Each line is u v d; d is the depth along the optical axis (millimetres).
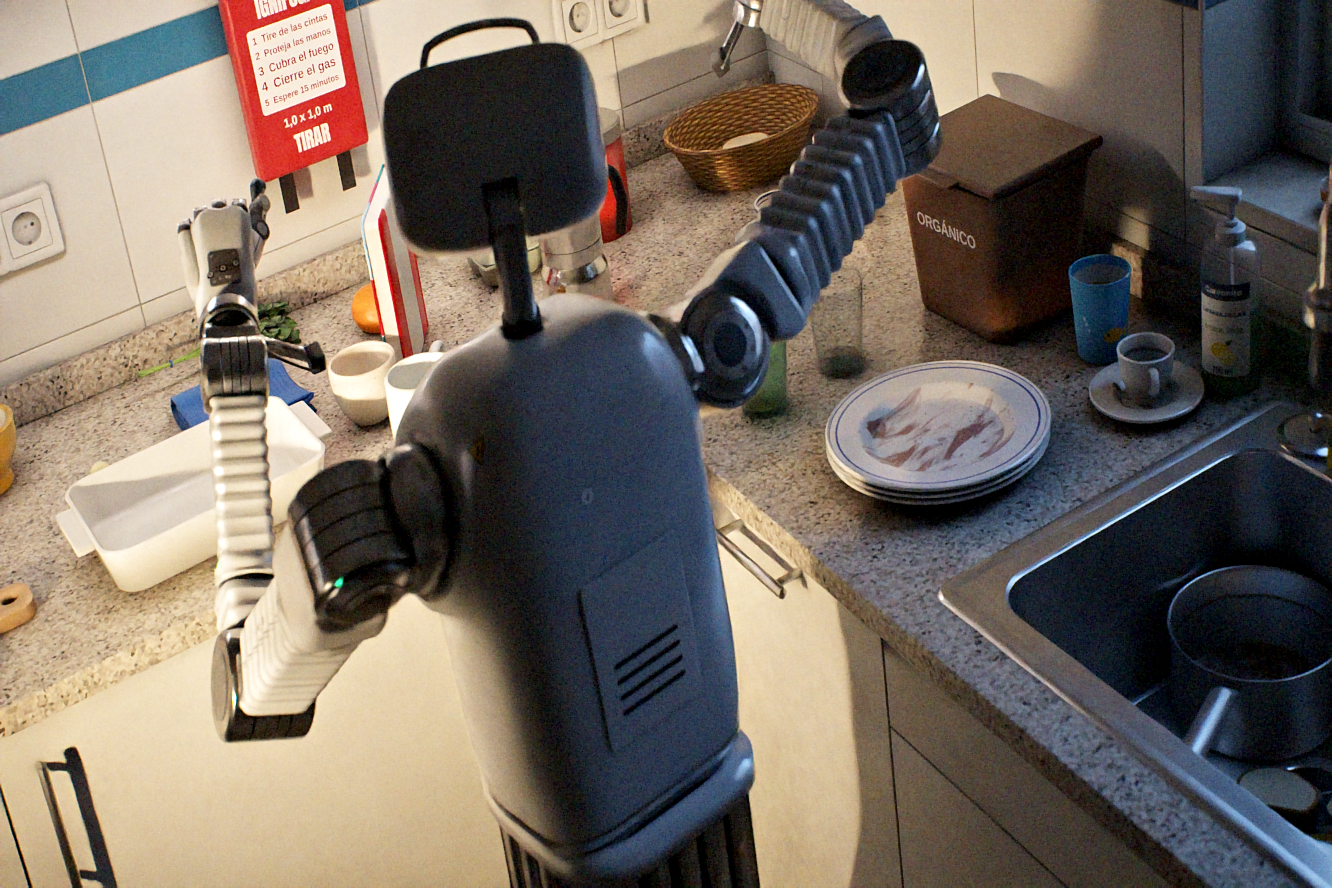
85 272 2596
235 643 1813
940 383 2225
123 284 2628
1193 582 2073
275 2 2573
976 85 2584
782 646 2276
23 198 2515
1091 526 1994
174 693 2198
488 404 1556
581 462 1579
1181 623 2069
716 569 1701
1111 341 2246
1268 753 1958
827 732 2233
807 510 2111
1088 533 1987
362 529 1555
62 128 2524
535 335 1618
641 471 1618
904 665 2012
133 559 2166
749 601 2324
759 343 1745
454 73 1562
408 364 2354
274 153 2633
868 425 2181
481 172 1557
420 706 2380
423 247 1574
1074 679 1798
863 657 2093
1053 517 2023
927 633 1896
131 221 2608
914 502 2050
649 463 1622
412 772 2402
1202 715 1874
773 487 2160
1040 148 2290
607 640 1623
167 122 2595
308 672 1724
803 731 2293
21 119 2493
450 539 1587
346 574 1545
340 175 2710
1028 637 1861
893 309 2460
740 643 2386
